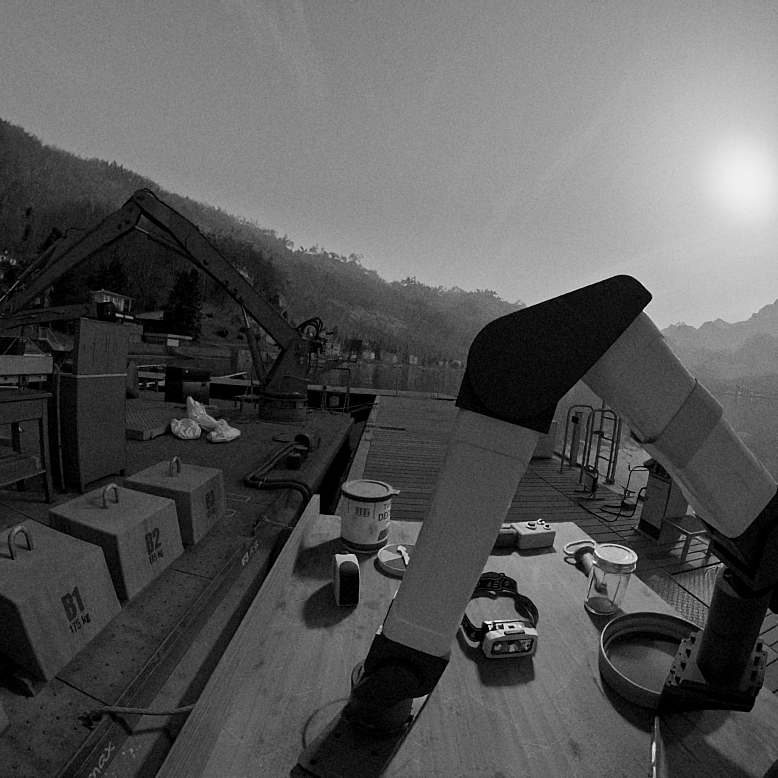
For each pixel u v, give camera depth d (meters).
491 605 0.483
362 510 0.629
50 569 0.758
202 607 1.283
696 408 0.189
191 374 6.386
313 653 0.359
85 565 0.886
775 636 0.833
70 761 0.339
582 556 0.587
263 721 0.243
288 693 0.288
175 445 3.774
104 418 2.328
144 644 0.957
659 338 0.194
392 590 0.518
